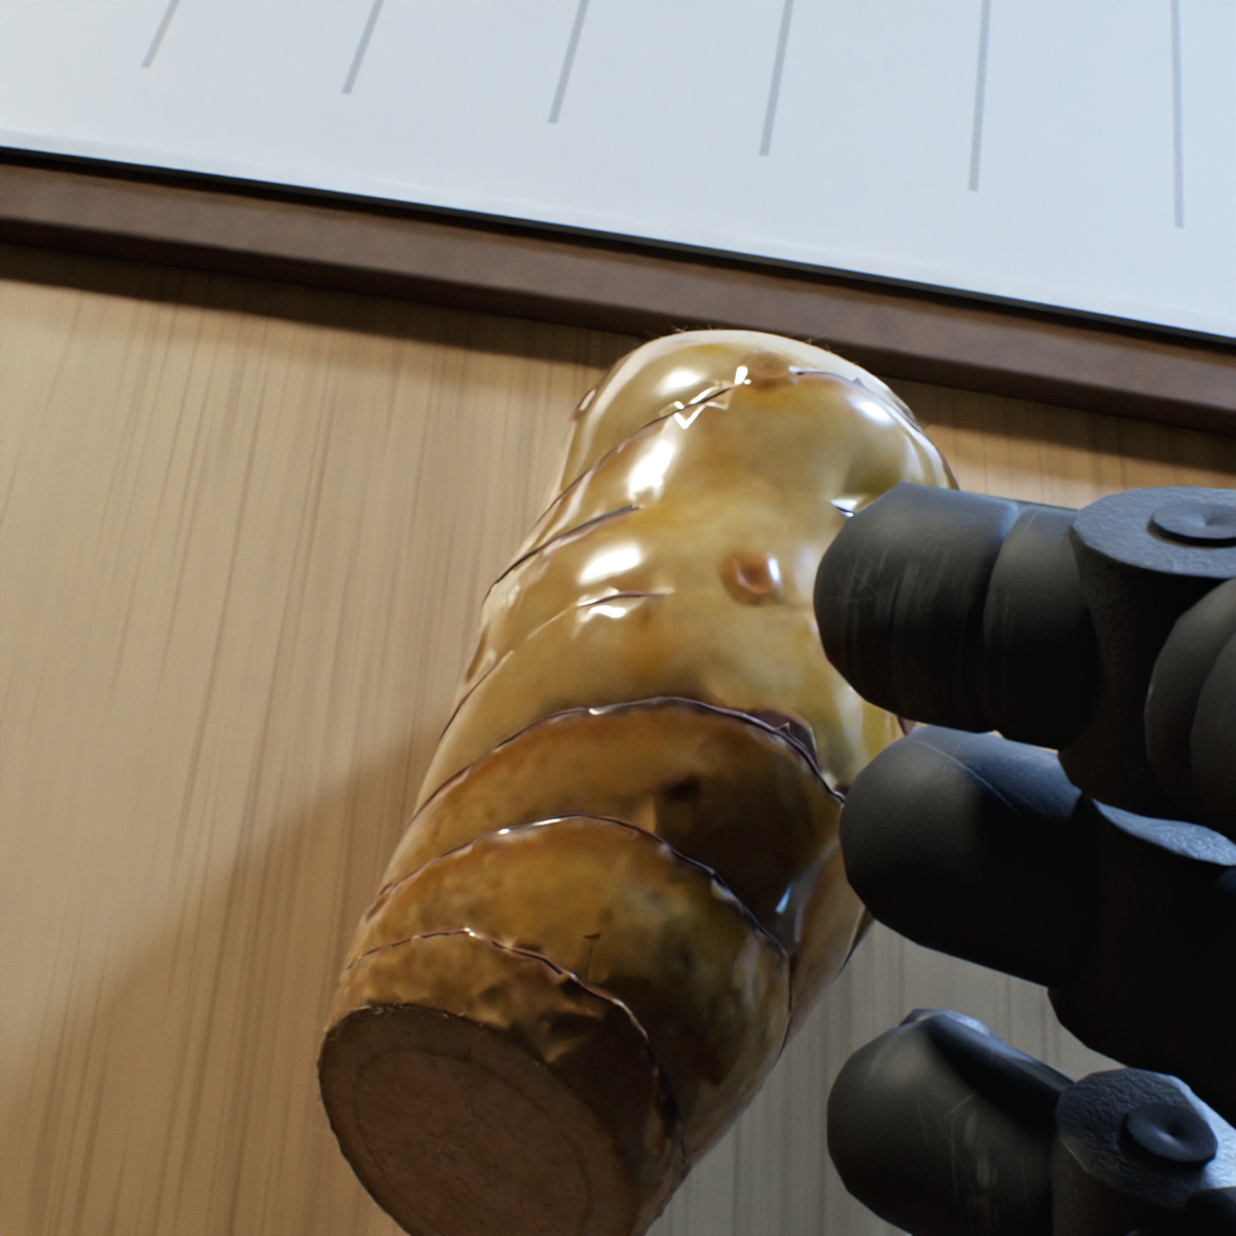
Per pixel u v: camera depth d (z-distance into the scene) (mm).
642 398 177
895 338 217
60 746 190
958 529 127
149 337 217
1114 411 217
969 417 217
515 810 156
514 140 227
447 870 155
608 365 218
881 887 143
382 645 198
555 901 151
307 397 214
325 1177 170
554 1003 149
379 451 210
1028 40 242
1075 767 126
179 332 217
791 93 234
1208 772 113
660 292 219
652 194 224
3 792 187
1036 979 141
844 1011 181
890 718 163
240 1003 178
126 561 202
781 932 156
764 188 226
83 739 191
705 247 221
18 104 227
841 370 179
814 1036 180
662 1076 150
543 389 216
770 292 220
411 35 236
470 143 227
